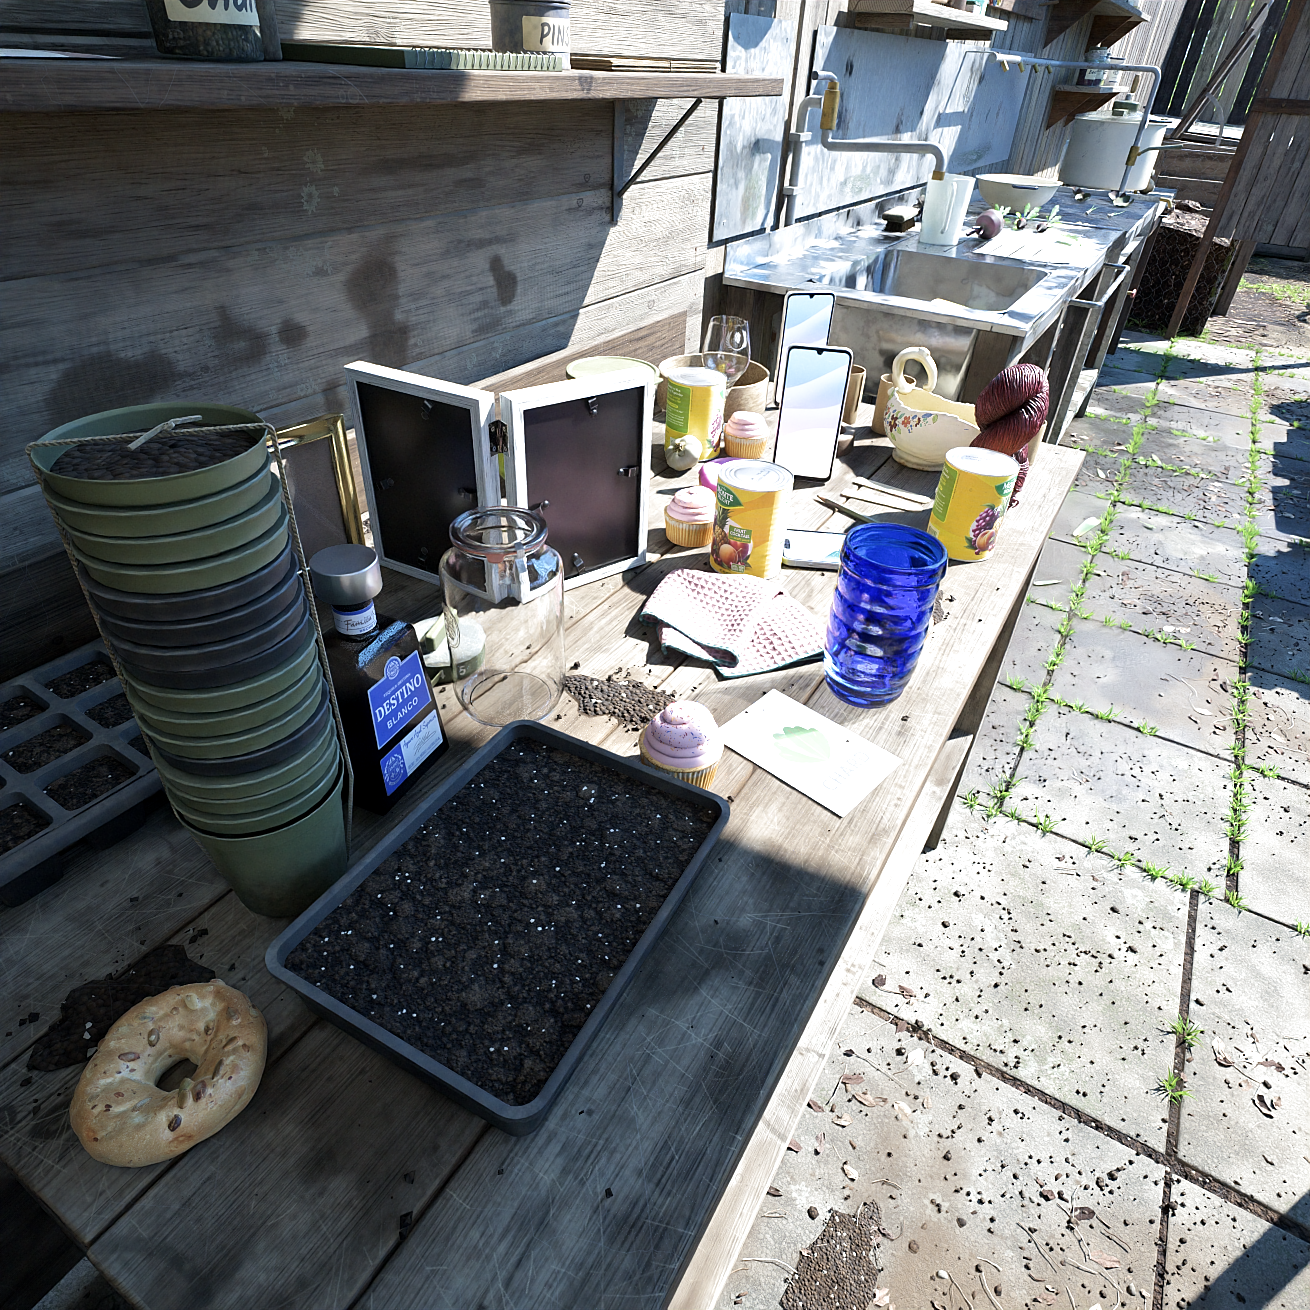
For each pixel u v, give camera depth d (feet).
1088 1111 4.078
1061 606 7.868
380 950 1.486
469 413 2.331
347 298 2.884
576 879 1.631
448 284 3.255
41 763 1.802
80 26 1.997
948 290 6.590
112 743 1.831
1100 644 7.435
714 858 1.863
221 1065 1.350
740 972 1.634
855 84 6.490
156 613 1.216
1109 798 5.850
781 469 2.803
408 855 1.656
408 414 2.442
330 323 2.859
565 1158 1.347
